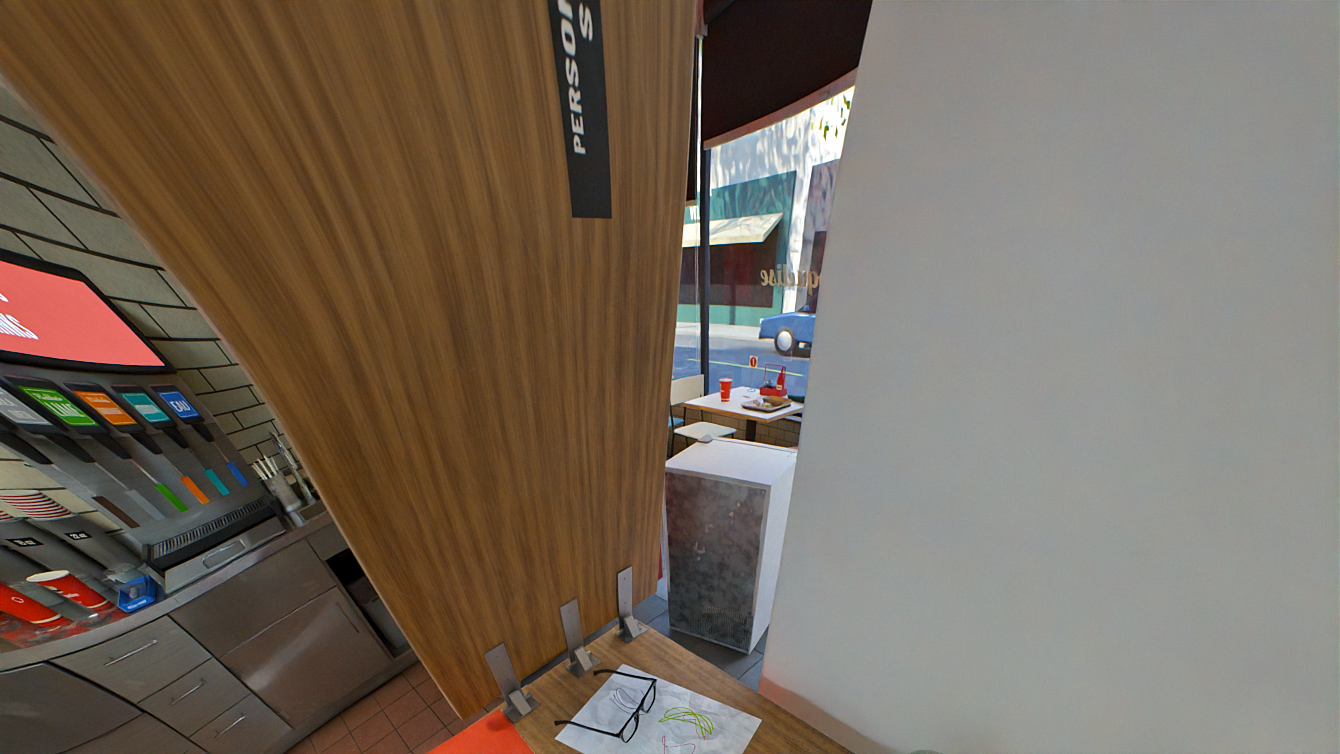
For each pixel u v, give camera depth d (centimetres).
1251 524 25.0
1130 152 21.2
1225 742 32.9
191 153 18.5
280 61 18.9
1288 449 22.9
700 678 76.7
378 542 38.3
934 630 51.2
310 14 19.0
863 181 27.0
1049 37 21.4
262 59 18.6
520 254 28.6
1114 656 36.8
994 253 25.1
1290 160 19.9
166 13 17.5
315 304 22.8
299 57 19.1
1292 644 26.9
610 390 45.4
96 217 110.5
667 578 196.9
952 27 22.6
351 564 198.4
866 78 24.8
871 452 42.2
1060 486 31.7
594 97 25.7
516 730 71.1
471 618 54.6
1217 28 19.7
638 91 27.1
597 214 30.0
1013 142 22.8
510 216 26.4
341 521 34.1
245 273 20.5
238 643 142.8
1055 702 44.8
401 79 20.8
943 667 53.5
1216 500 25.3
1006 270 25.3
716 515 159.1
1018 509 35.6
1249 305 21.4
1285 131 19.7
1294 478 23.3
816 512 52.0
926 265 27.7
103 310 104.7
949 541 42.8
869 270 30.2
